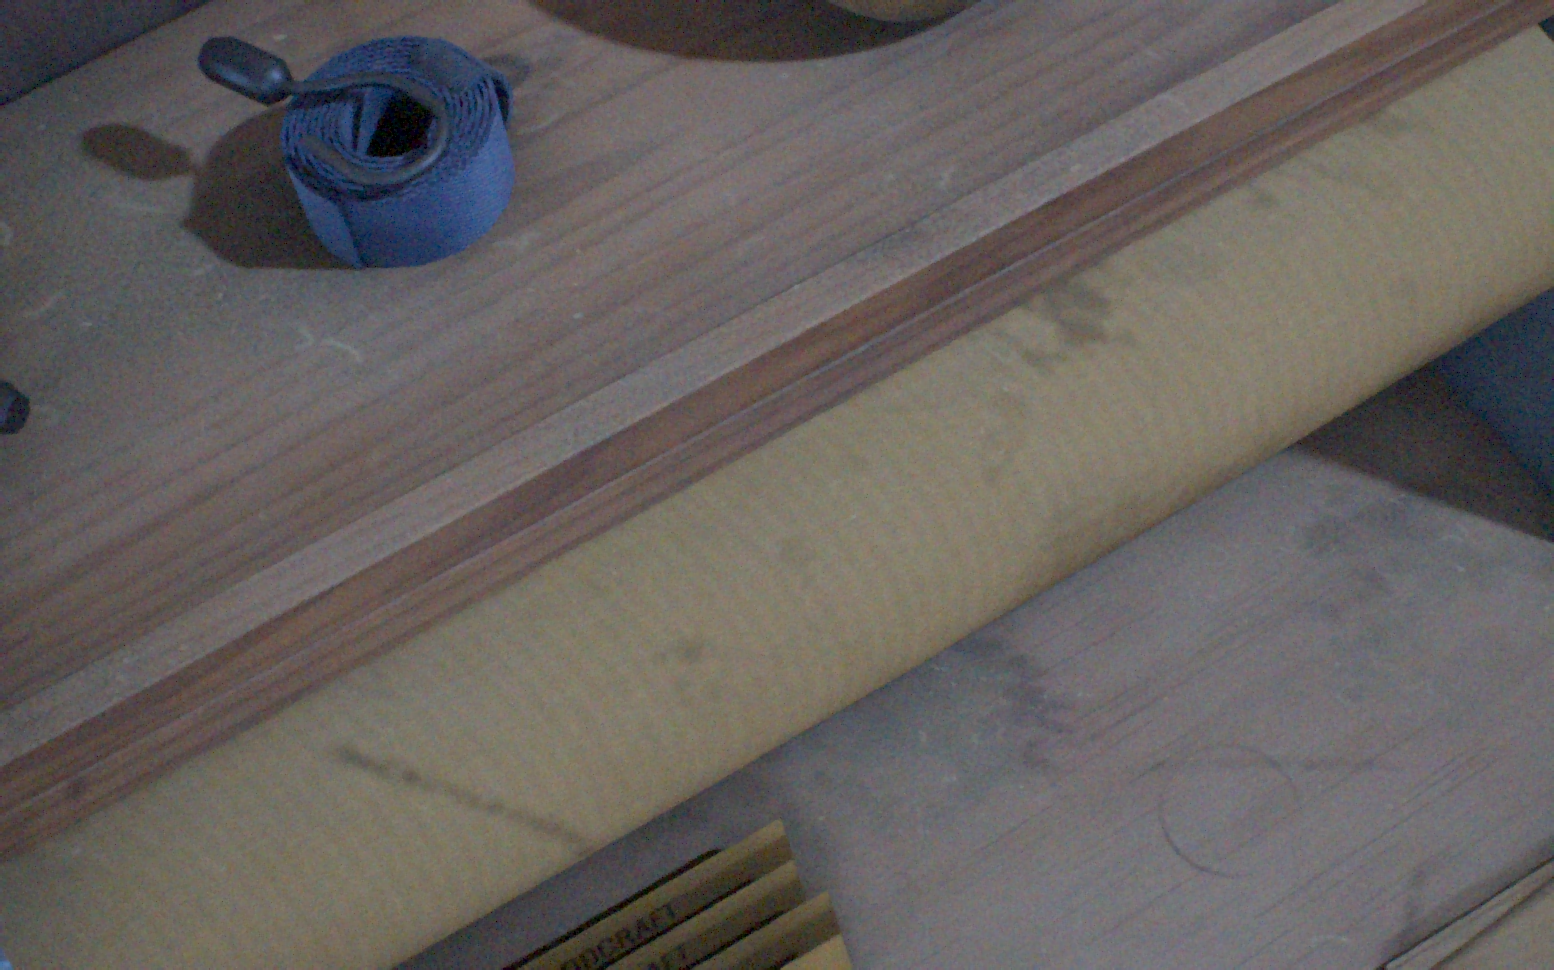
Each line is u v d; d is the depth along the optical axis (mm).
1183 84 494
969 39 527
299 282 500
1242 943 1055
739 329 464
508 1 542
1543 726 1106
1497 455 1192
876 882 1083
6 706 446
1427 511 1176
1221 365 706
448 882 650
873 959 1062
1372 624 1142
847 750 1121
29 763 424
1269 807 1092
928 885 1080
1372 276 721
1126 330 696
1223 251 708
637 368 461
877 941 1066
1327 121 522
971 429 682
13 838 441
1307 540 1171
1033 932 1065
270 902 625
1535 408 1143
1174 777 1103
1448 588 1151
